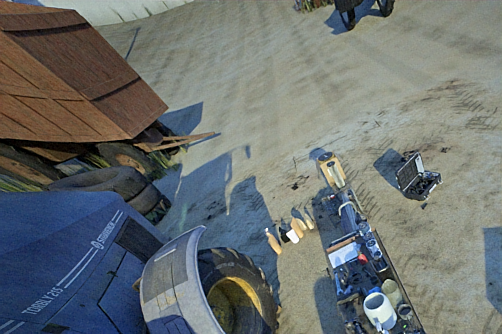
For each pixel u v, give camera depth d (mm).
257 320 3611
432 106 6405
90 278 2644
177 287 2509
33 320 2273
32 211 2771
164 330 2530
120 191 6784
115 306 2679
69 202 3002
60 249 2621
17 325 2221
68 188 6763
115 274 2828
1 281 2310
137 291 2784
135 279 3009
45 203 2924
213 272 2969
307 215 4969
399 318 2388
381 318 2170
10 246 2461
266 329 3642
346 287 2742
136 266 3095
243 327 3607
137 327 2797
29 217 2706
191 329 2530
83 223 2885
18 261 2421
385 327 2262
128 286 2893
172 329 2519
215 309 3284
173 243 2792
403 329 2303
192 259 2582
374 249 2748
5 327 2194
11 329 2199
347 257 2977
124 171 7024
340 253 3043
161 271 2579
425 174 4729
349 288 2666
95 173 7322
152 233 3604
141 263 3169
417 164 4610
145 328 2687
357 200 4639
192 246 2655
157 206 7466
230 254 3218
